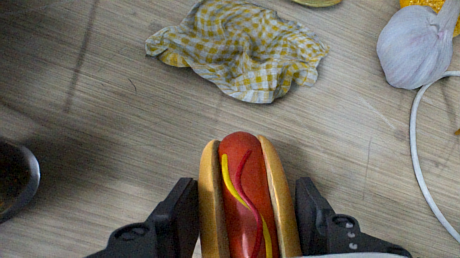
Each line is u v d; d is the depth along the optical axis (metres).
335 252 0.076
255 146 0.125
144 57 0.156
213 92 0.160
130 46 0.156
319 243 0.096
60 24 0.150
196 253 0.132
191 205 0.108
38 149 0.129
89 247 0.122
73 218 0.124
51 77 0.141
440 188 0.179
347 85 0.186
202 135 0.151
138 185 0.135
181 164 0.143
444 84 0.210
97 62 0.149
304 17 0.196
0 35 0.141
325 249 0.095
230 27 0.173
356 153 0.171
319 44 0.182
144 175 0.137
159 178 0.138
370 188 0.166
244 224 0.111
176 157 0.143
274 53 0.178
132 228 0.081
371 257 0.064
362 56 0.198
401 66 0.166
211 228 0.108
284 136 0.163
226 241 0.116
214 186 0.115
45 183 0.125
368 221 0.159
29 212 0.120
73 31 0.151
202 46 0.155
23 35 0.144
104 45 0.153
